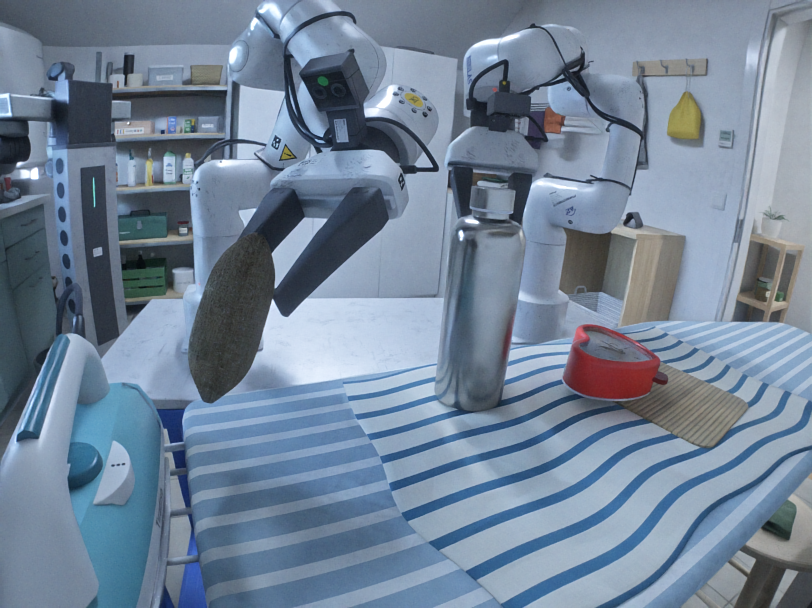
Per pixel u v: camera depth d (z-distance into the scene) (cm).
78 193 138.9
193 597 79.2
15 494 14.8
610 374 45.0
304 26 43.2
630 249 245.9
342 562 25.9
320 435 39.1
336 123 35.9
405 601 23.4
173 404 51.9
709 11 174.2
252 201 65.6
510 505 31.9
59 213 138.7
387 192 33.3
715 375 54.6
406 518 30.1
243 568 24.3
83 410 29.1
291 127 64.8
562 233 75.2
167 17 241.9
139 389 35.1
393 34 312.5
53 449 17.2
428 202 325.5
